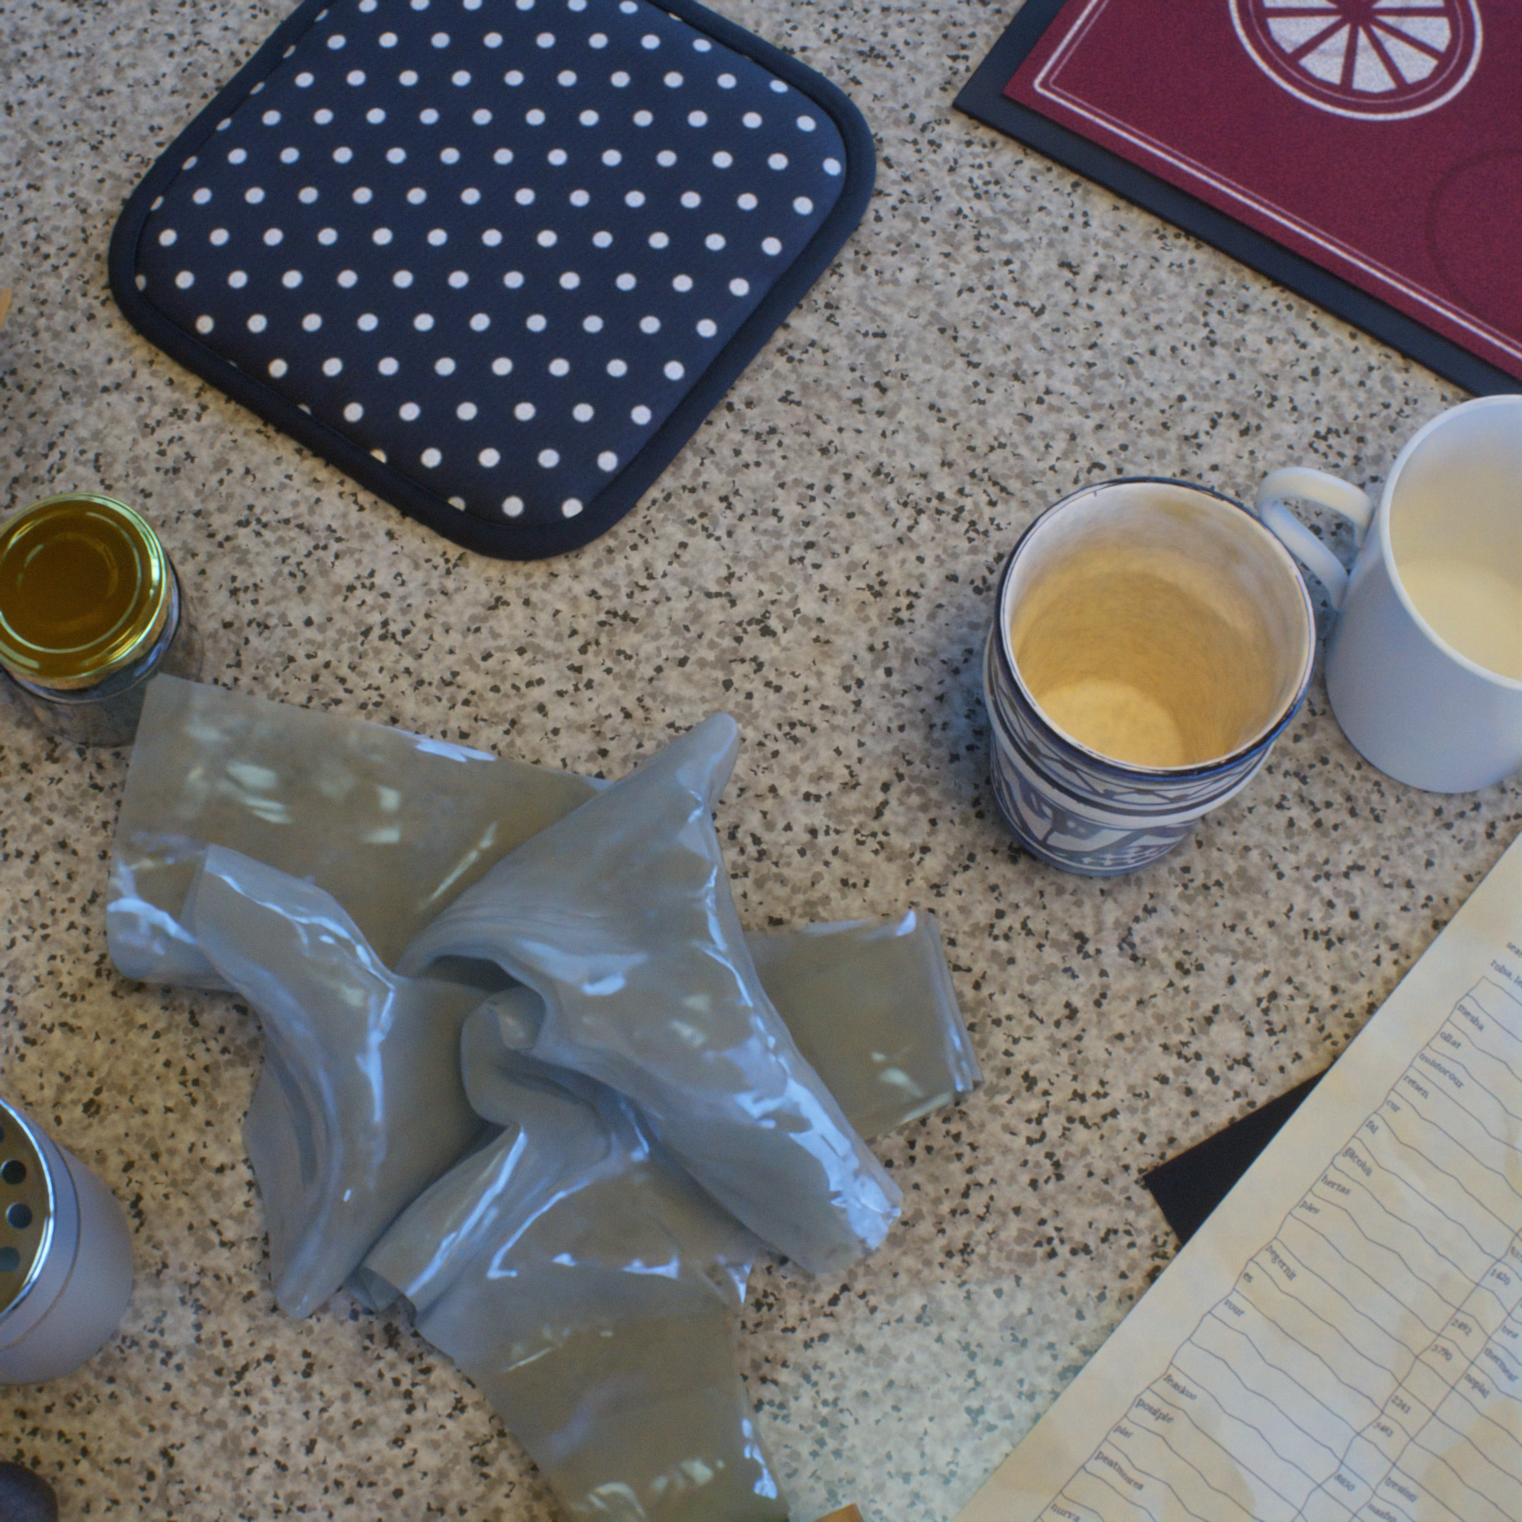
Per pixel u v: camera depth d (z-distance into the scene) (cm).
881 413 76.3
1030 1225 67.6
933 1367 66.2
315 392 76.1
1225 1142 68.2
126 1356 66.5
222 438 76.3
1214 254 78.2
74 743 72.9
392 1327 66.8
